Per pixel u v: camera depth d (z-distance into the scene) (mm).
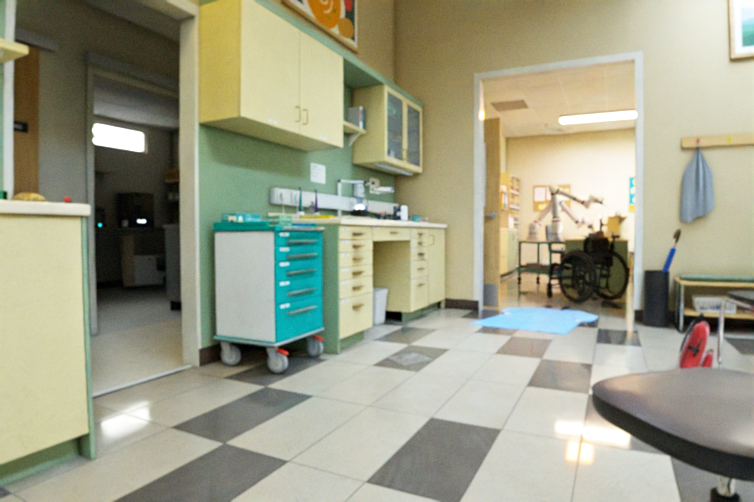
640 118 4164
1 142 1837
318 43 3294
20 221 1400
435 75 5033
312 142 3409
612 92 7158
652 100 4118
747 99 3788
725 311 3654
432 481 1499
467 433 1869
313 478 1519
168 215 8553
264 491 1436
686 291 4050
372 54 4771
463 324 4161
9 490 1384
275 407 2156
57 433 1502
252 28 2685
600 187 9832
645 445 1723
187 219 2800
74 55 3454
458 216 4973
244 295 2721
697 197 3945
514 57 4653
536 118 8891
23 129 3093
